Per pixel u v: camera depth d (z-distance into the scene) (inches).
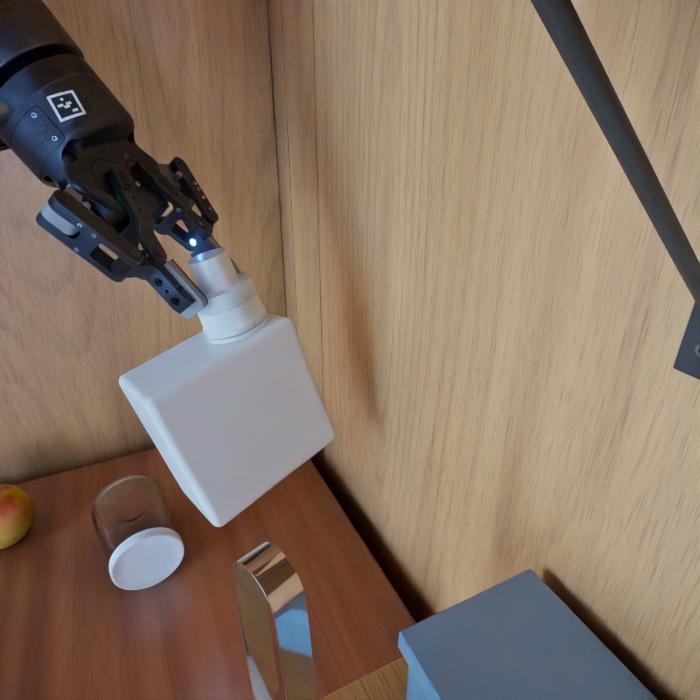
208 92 20.41
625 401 8.70
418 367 14.91
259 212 23.33
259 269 24.47
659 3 6.96
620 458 9.02
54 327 21.44
